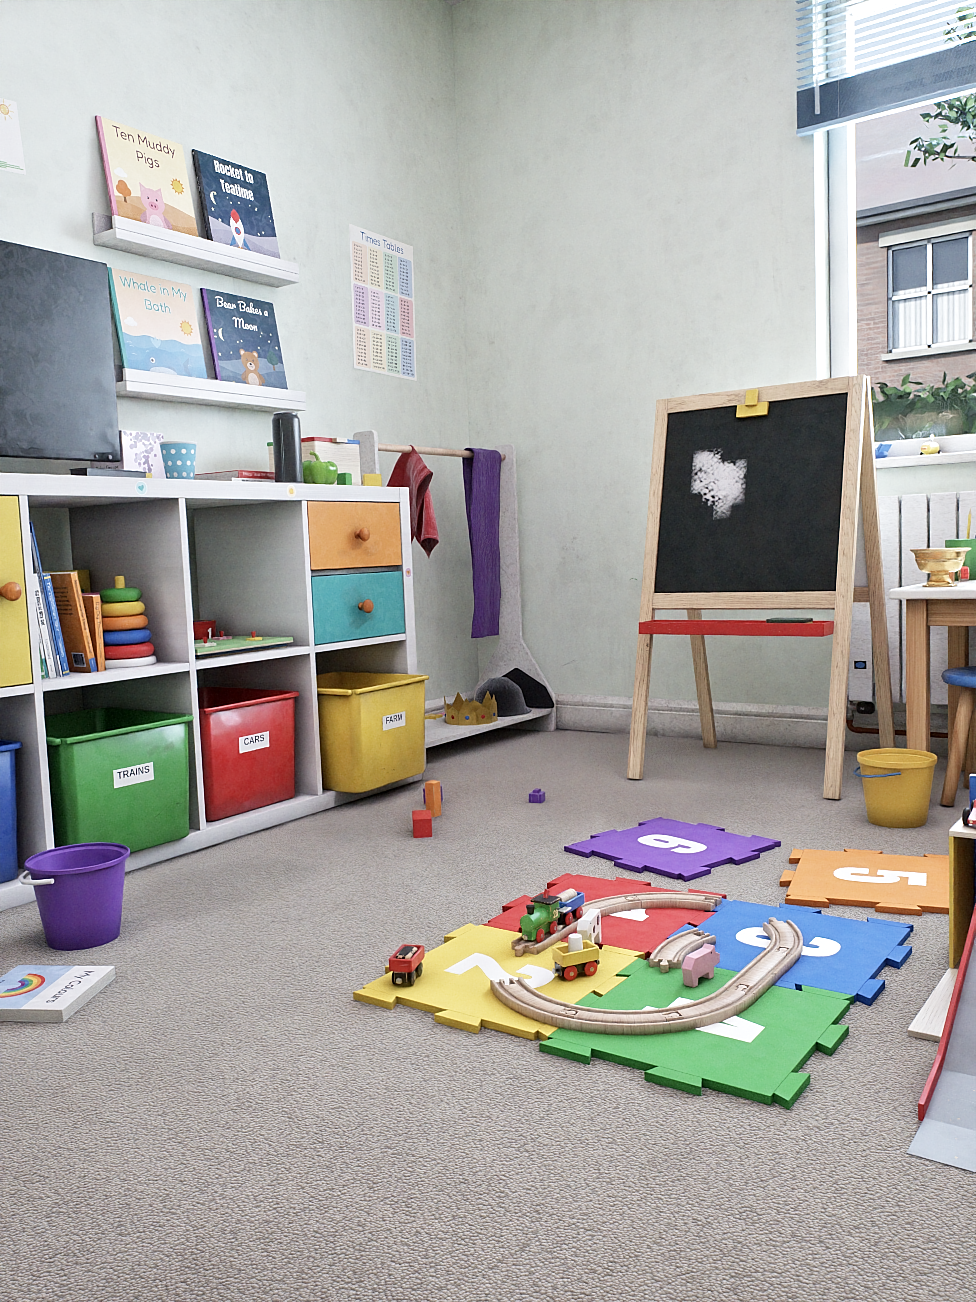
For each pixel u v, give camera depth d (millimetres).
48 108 2399
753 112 3039
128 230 2476
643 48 3208
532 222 3482
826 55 3019
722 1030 1312
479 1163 1069
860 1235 936
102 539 2371
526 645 3654
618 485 3396
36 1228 993
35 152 2376
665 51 3170
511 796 2639
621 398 3361
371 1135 1128
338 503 2598
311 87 3060
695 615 3037
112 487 2080
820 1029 1305
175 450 2324
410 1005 1441
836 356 3080
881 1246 921
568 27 3342
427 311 3507
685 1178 1030
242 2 2848
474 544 3390
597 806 2504
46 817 1982
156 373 2546
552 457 3524
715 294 3154
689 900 1755
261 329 2896
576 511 3492
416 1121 1152
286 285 2944
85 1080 1274
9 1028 1426
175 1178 1064
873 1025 1334
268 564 2581
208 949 1685
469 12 3542
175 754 2183
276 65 2950
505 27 3470
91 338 2306
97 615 2120
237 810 2396
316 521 2538
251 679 2654
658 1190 1013
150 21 2614
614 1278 894
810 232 2980
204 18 2747
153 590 2287
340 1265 924
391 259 3354
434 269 3532
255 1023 1411
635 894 1797
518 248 3522
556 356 3479
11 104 2327
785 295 3037
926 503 2797
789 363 3049
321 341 3113
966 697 2348
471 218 3615
